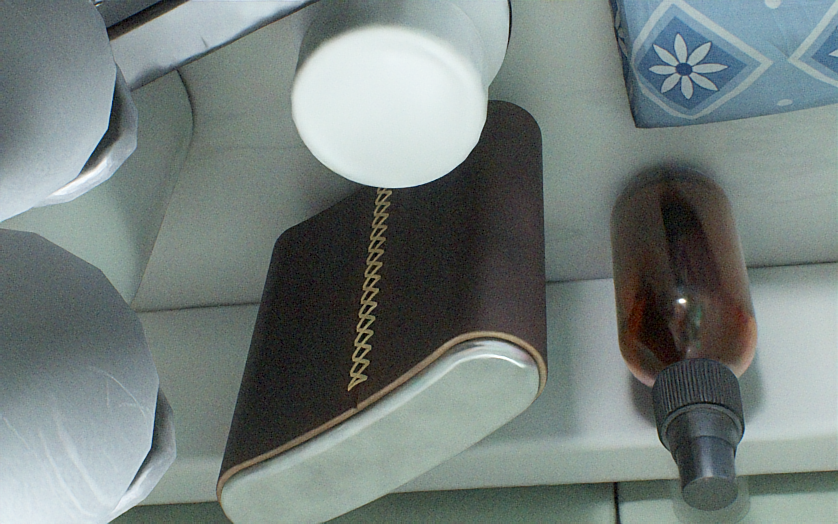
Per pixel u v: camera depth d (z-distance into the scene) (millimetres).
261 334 365
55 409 61
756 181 407
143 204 348
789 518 381
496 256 313
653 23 353
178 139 381
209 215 429
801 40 349
